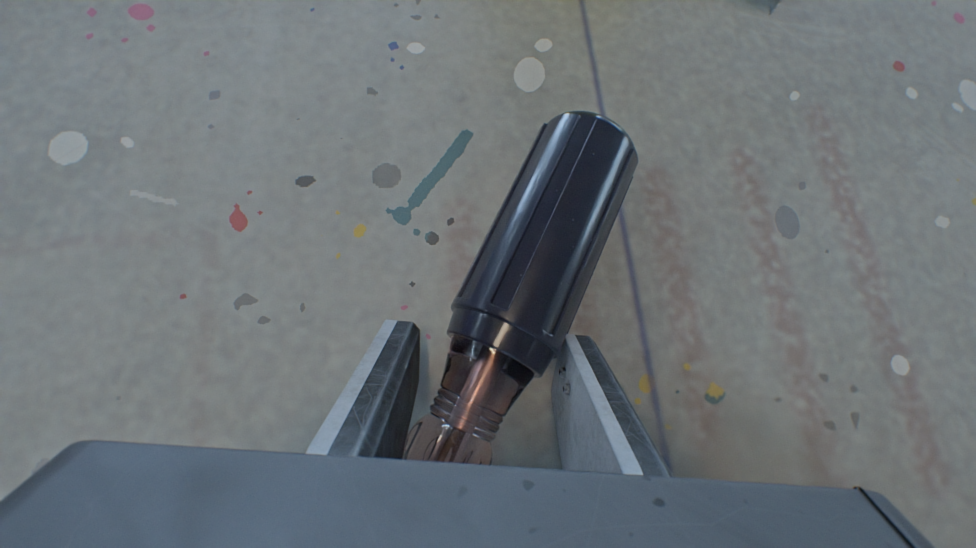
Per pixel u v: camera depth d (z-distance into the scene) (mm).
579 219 101
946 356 133
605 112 146
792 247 138
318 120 137
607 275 131
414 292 125
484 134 140
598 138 106
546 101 145
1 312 115
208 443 111
